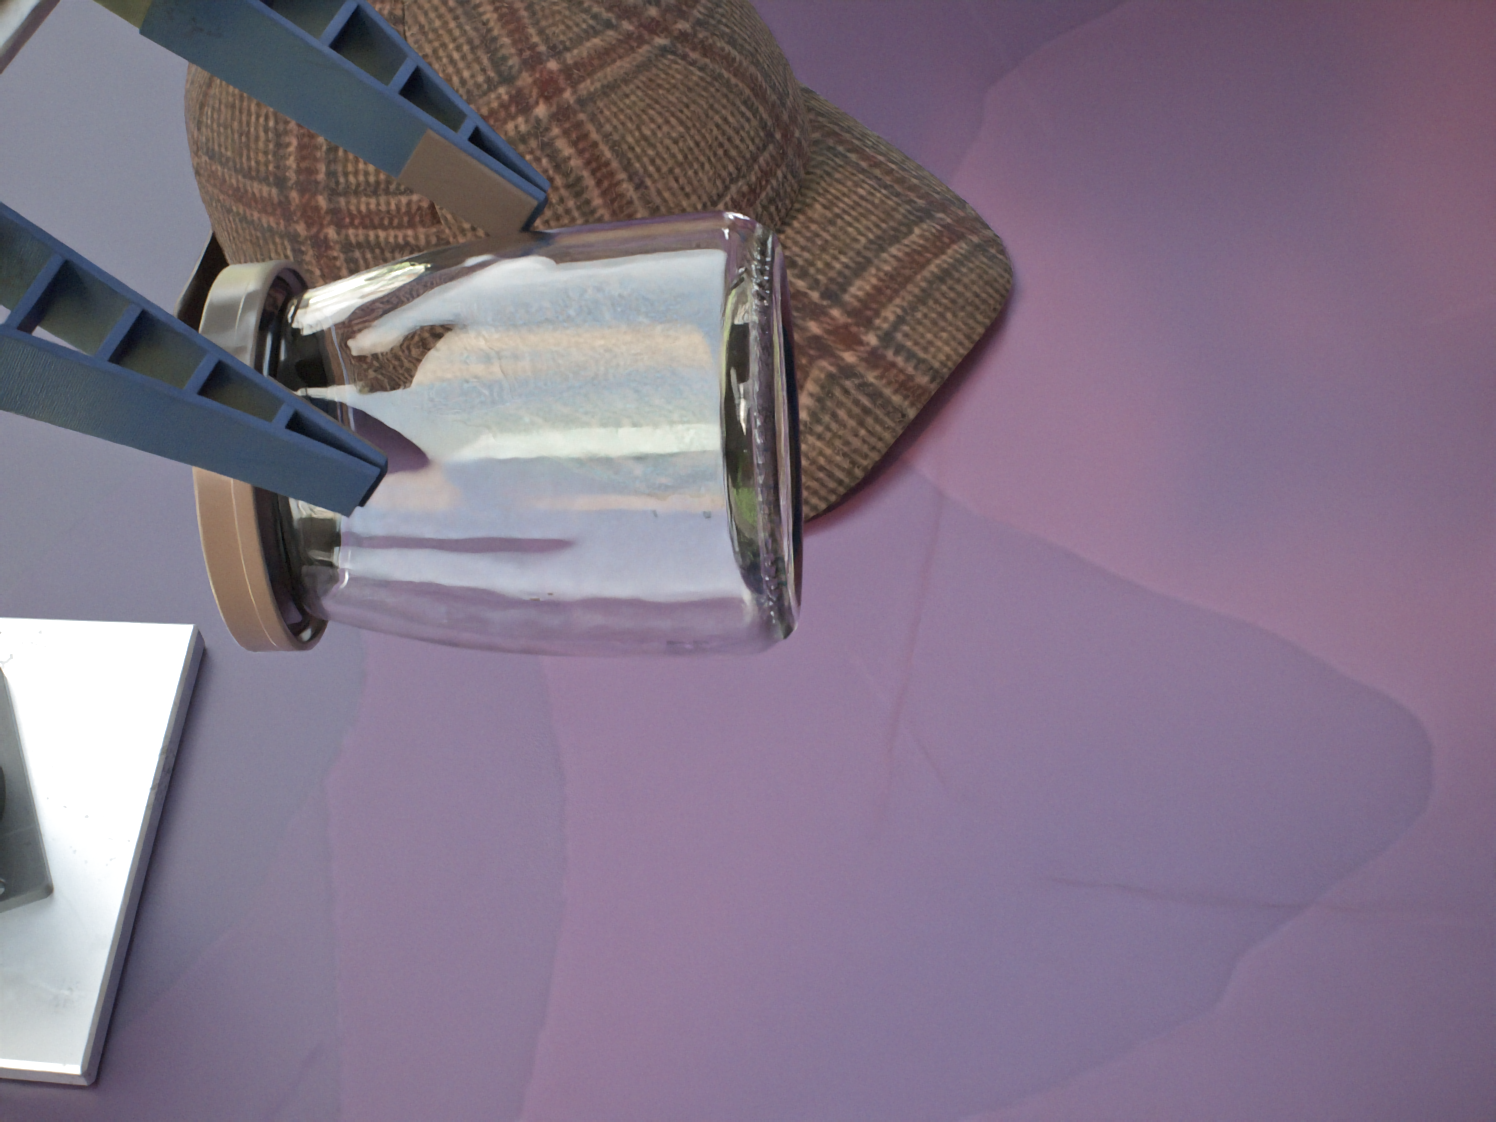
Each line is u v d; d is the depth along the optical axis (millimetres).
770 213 817
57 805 762
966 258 844
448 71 777
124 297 390
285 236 815
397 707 783
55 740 776
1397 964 701
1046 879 728
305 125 439
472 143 437
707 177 794
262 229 822
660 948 728
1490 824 723
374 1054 718
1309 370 821
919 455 817
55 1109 716
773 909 732
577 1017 718
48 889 743
